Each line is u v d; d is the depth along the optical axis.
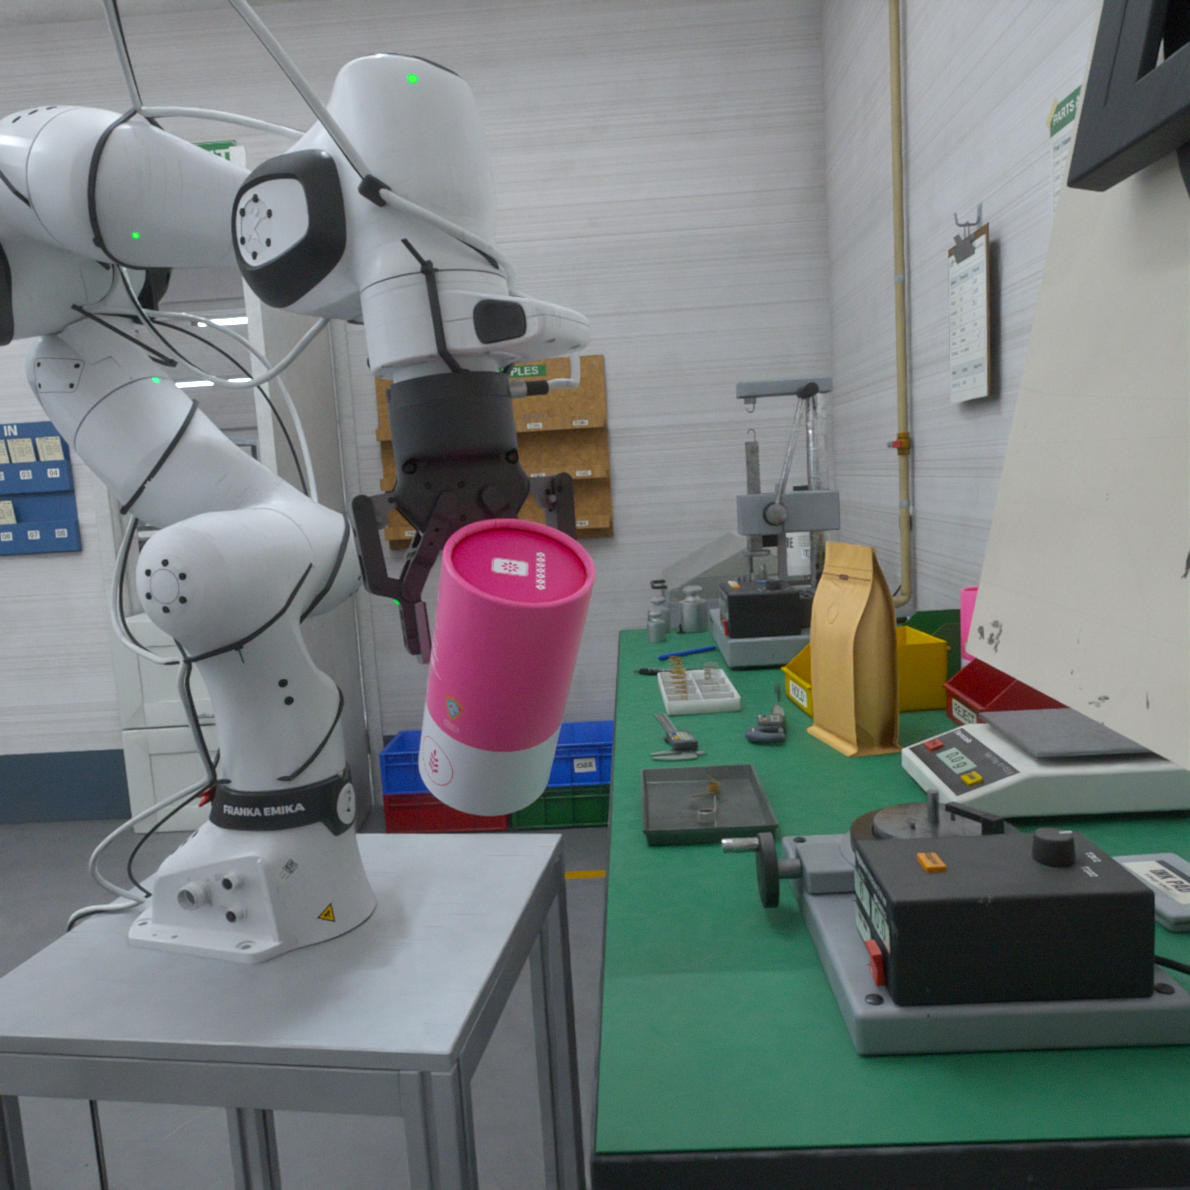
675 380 3.364
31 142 0.709
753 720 1.424
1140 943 0.595
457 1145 0.699
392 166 0.537
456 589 0.507
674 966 0.733
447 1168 0.702
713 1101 0.574
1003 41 1.747
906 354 2.449
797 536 2.594
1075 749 0.962
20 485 3.469
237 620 0.791
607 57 3.240
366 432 3.428
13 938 2.684
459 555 0.531
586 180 3.292
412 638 0.581
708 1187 0.534
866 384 2.868
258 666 0.828
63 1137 1.823
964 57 1.940
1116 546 0.185
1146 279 0.189
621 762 1.258
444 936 0.866
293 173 0.559
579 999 2.192
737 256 3.304
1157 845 0.898
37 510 3.505
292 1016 0.749
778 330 3.330
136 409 0.858
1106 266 0.207
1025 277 1.709
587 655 3.499
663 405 3.377
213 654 0.803
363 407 3.417
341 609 3.291
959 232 2.024
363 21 3.254
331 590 0.907
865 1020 0.603
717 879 0.883
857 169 2.832
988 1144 0.528
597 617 3.480
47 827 3.600
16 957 2.569
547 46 3.242
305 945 0.863
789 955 0.739
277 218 0.573
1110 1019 0.597
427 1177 0.706
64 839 3.458
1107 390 0.198
